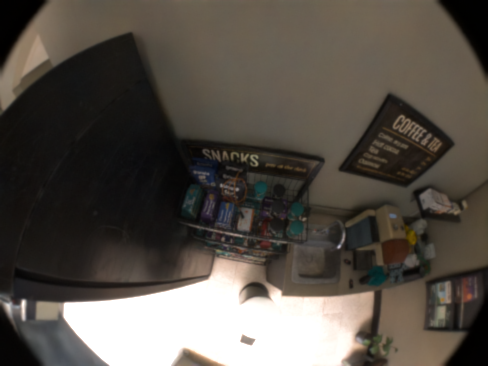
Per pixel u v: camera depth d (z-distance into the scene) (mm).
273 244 779
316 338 1069
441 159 301
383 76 226
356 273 746
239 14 207
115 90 231
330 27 186
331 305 1280
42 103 74
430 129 245
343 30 179
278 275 994
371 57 203
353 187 687
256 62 316
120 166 313
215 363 943
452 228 432
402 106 251
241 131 544
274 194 630
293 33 228
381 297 1093
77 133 169
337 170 610
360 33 166
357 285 699
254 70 337
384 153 431
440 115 186
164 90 417
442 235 538
